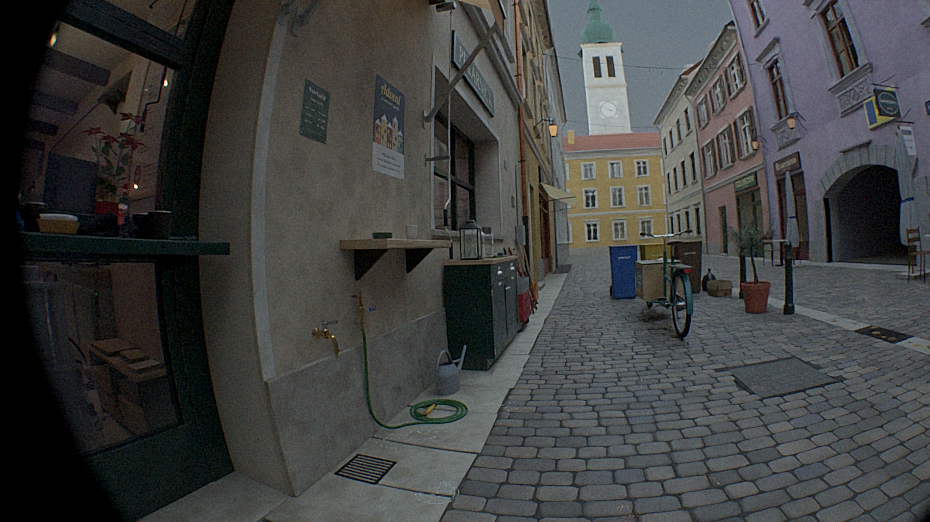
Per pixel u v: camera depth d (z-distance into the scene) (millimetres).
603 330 4216
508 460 1543
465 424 1943
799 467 1063
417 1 2690
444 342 2949
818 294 4508
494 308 3061
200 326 1150
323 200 1614
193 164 1175
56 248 420
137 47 827
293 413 1195
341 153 1769
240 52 1239
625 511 1082
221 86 1242
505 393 2432
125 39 750
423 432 1820
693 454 1400
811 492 874
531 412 2115
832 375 1825
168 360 972
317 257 1545
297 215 1425
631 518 1033
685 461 1363
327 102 1634
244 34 1246
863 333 2403
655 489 1195
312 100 1517
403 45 2476
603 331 4156
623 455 1512
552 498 1219
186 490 823
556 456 1562
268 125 1238
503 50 6322
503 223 5744
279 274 1288
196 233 1187
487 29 4715
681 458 1391
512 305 3839
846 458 972
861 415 1240
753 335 3187
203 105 1208
